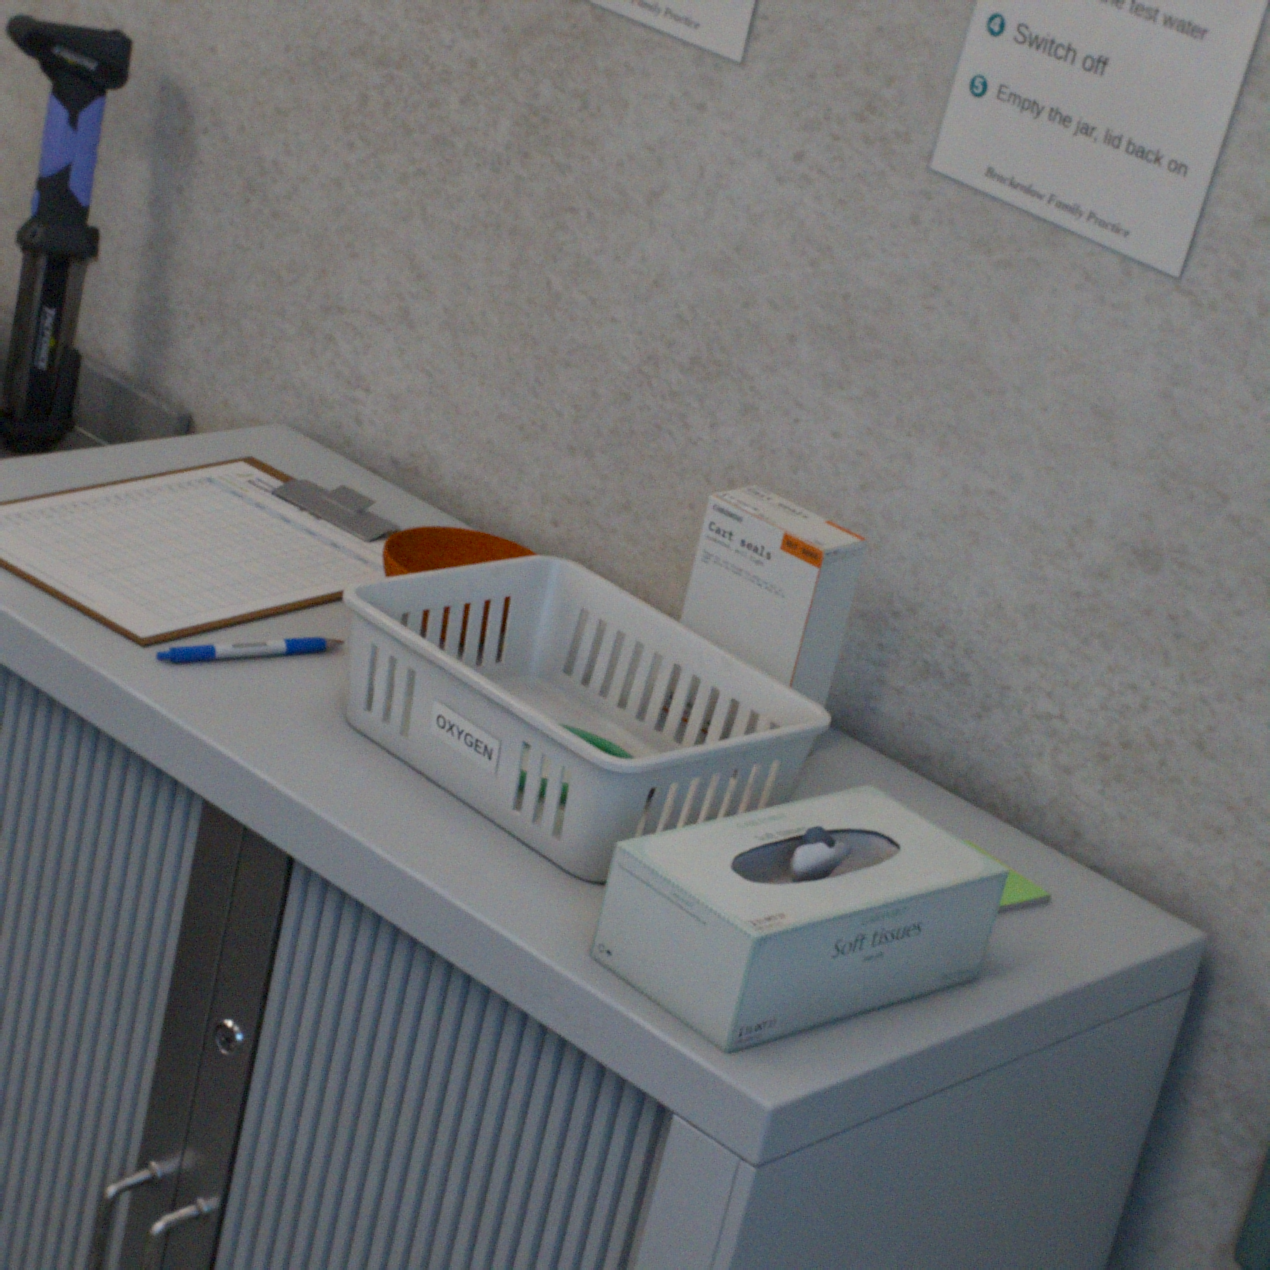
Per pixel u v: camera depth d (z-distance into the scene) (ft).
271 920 6.621
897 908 5.986
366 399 8.240
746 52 7.231
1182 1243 6.942
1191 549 6.649
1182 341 6.587
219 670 6.877
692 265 7.435
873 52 6.995
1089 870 6.866
